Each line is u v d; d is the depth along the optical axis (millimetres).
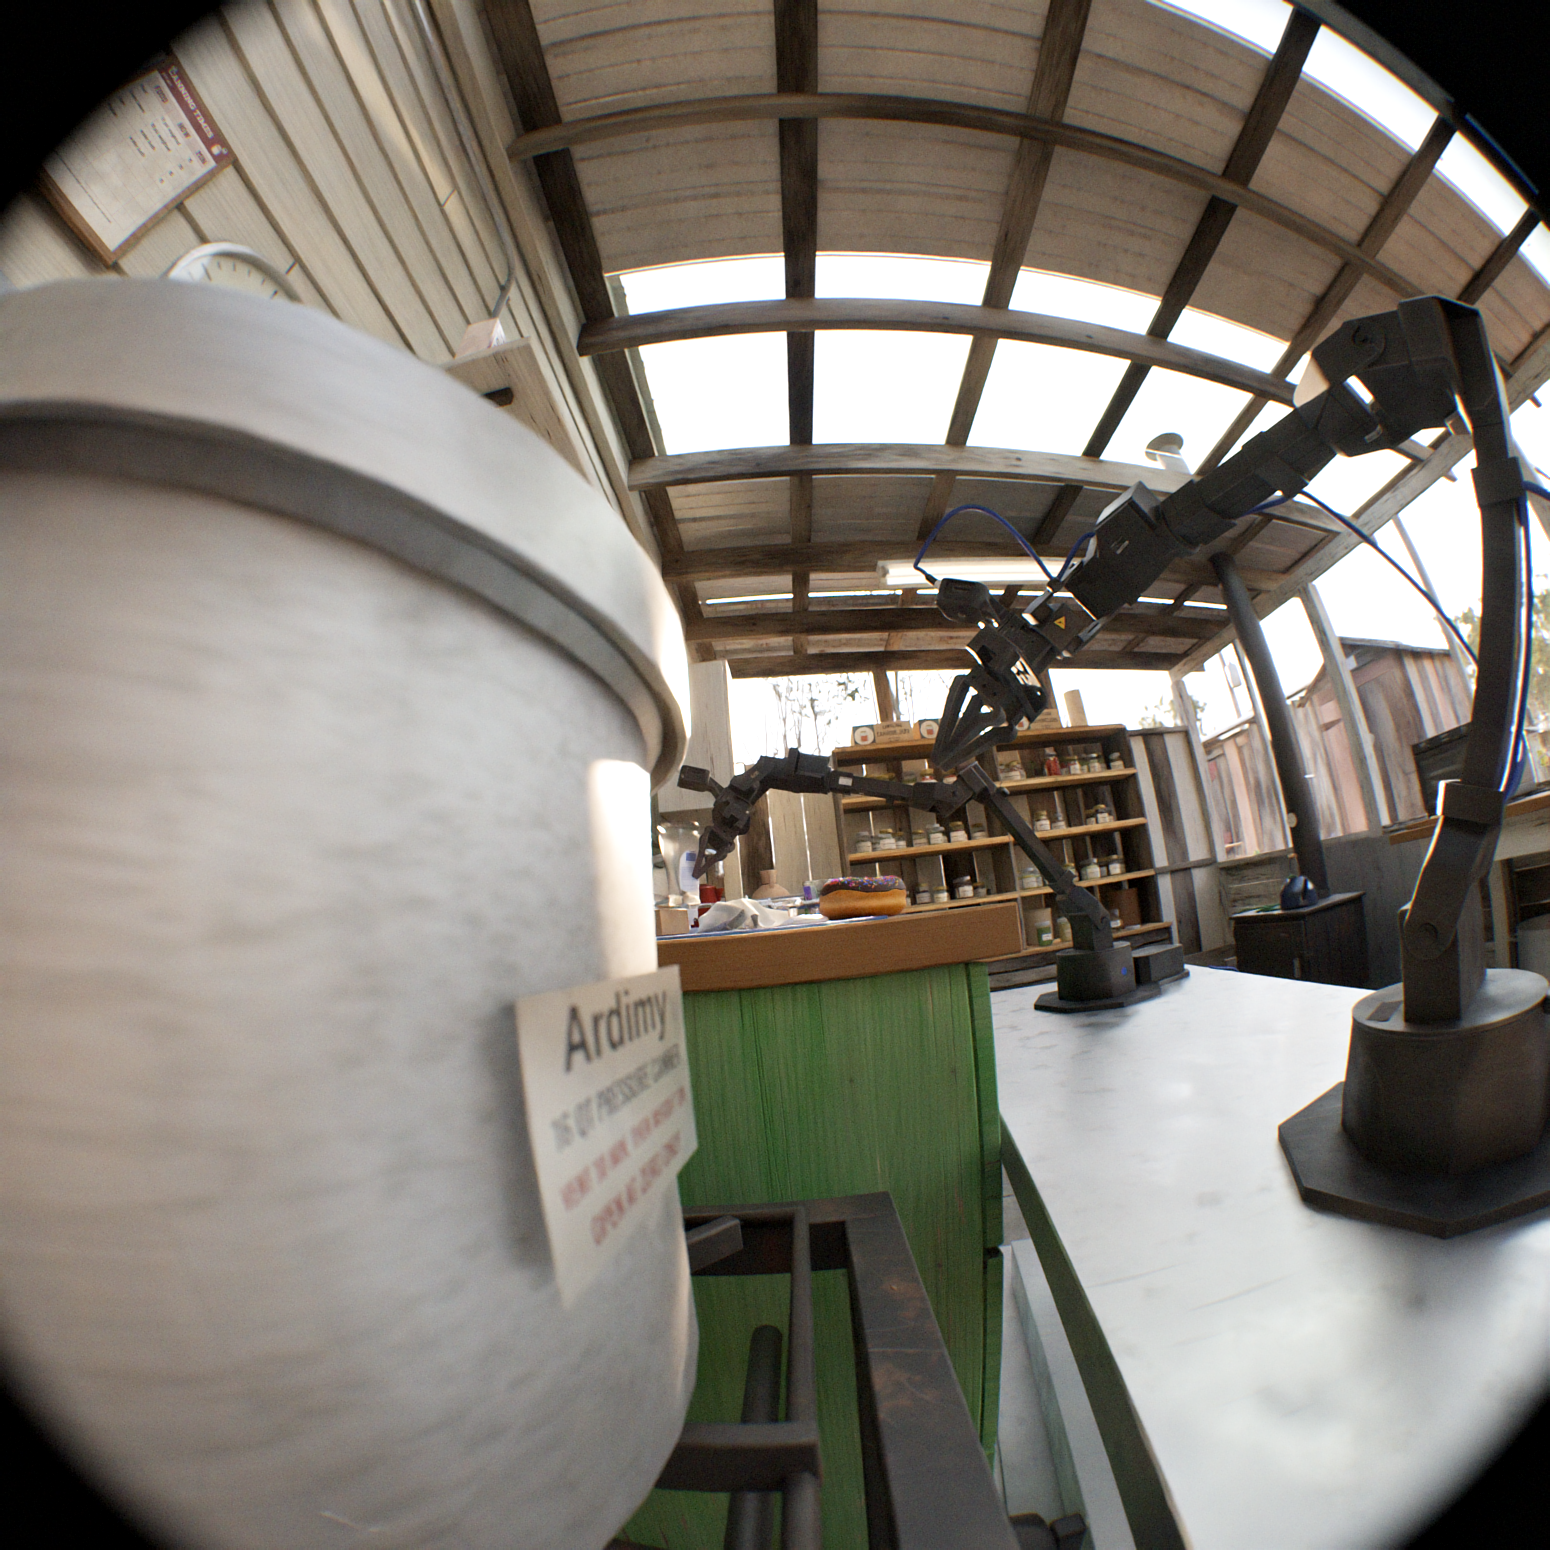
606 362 1401
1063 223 917
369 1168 50
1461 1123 113
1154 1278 162
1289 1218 159
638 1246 93
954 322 1193
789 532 2378
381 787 64
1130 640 3385
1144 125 563
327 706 58
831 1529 268
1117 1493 232
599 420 1479
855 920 412
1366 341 131
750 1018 390
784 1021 389
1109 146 591
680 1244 123
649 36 475
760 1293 342
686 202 927
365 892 60
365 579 64
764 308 1220
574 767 105
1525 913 974
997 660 401
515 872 84
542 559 81
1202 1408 84
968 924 386
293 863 52
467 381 571
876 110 615
